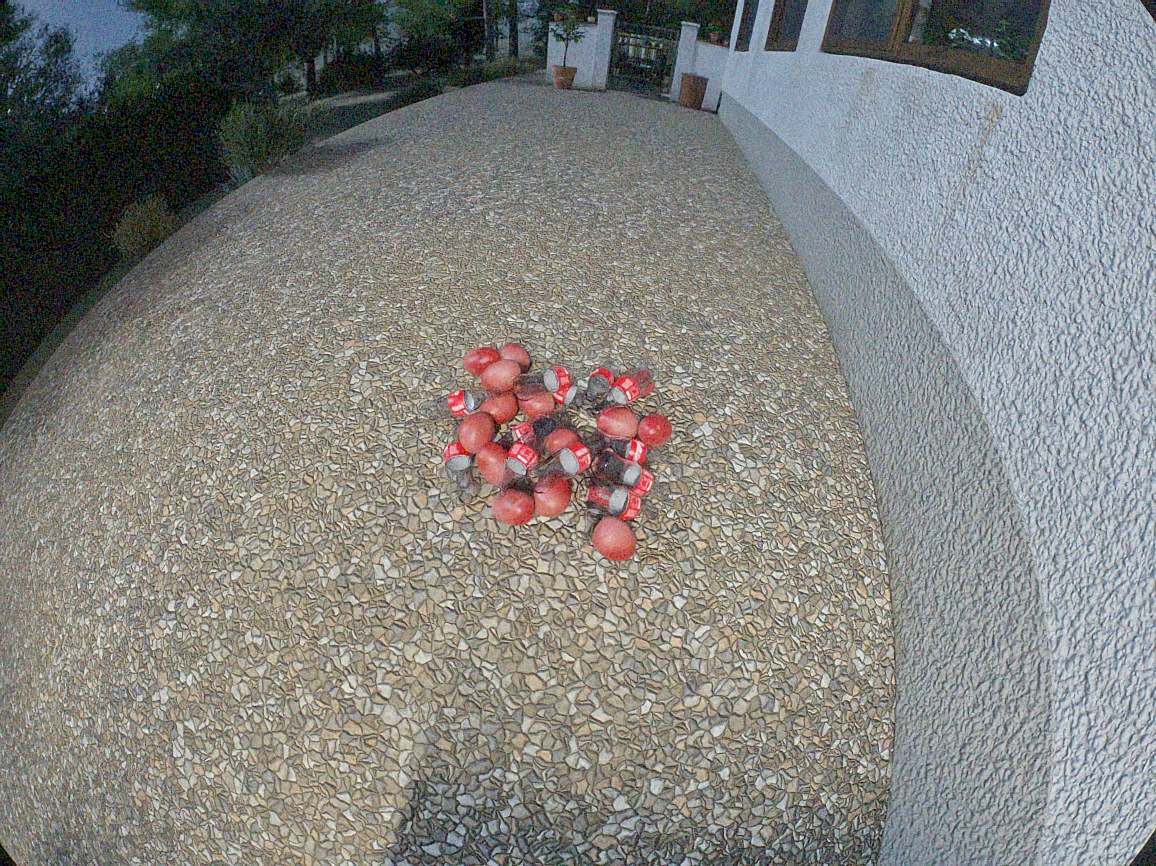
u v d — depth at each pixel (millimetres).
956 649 406
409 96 4251
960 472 517
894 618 591
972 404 508
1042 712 189
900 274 766
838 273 1102
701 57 3742
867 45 782
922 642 491
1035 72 197
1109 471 201
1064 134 198
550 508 657
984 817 175
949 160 536
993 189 418
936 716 381
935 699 402
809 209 1358
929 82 529
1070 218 245
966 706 331
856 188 991
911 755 386
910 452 677
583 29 3741
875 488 779
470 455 729
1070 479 273
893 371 779
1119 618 129
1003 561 370
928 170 620
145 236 2028
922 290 686
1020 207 357
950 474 543
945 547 513
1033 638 262
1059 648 212
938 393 610
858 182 976
